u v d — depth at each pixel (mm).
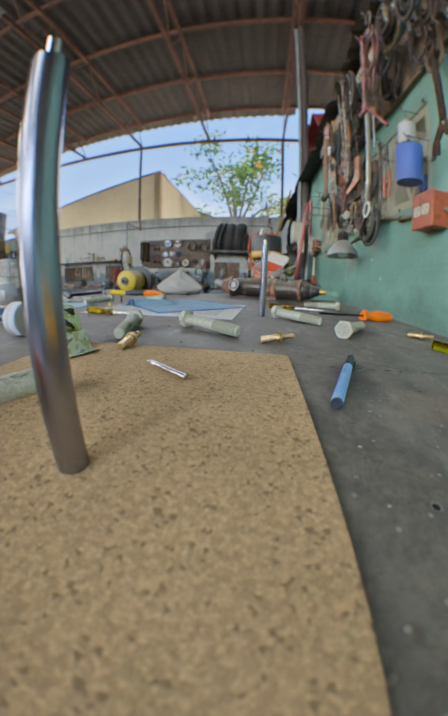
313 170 1914
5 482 92
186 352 307
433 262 571
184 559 71
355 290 1178
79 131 4418
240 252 4666
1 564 57
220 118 4467
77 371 233
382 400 193
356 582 60
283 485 106
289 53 2479
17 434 129
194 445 135
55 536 73
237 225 4390
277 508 93
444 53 324
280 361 281
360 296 1113
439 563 61
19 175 69
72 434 101
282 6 1760
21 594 50
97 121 4188
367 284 1033
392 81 528
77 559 66
